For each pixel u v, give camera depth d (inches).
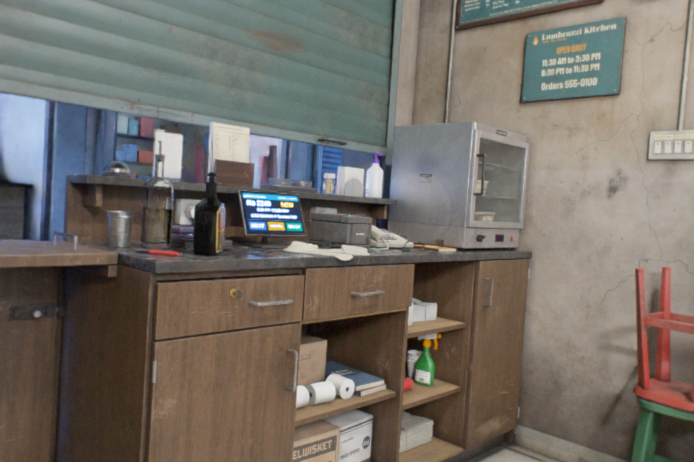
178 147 76.76
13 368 65.23
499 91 113.56
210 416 60.23
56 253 55.73
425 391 93.65
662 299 89.72
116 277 59.98
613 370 98.09
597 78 99.94
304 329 97.96
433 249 92.77
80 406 65.47
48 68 72.06
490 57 115.06
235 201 85.60
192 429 58.81
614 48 98.12
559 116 105.21
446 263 99.79
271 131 96.07
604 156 99.66
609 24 98.76
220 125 81.17
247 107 93.37
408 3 124.40
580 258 102.16
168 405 56.68
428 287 102.29
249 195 78.93
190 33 85.40
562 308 104.22
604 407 99.01
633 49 96.80
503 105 112.91
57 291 67.95
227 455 62.14
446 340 99.53
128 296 58.10
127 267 58.36
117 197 72.97
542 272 106.89
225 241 69.14
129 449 57.33
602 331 99.41
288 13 98.79
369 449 87.35
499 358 102.63
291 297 66.95
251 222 77.57
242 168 82.18
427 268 102.51
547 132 106.70
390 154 118.64
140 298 56.39
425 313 96.32
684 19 91.75
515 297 105.21
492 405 102.03
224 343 60.80
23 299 65.42
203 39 86.88
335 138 107.75
